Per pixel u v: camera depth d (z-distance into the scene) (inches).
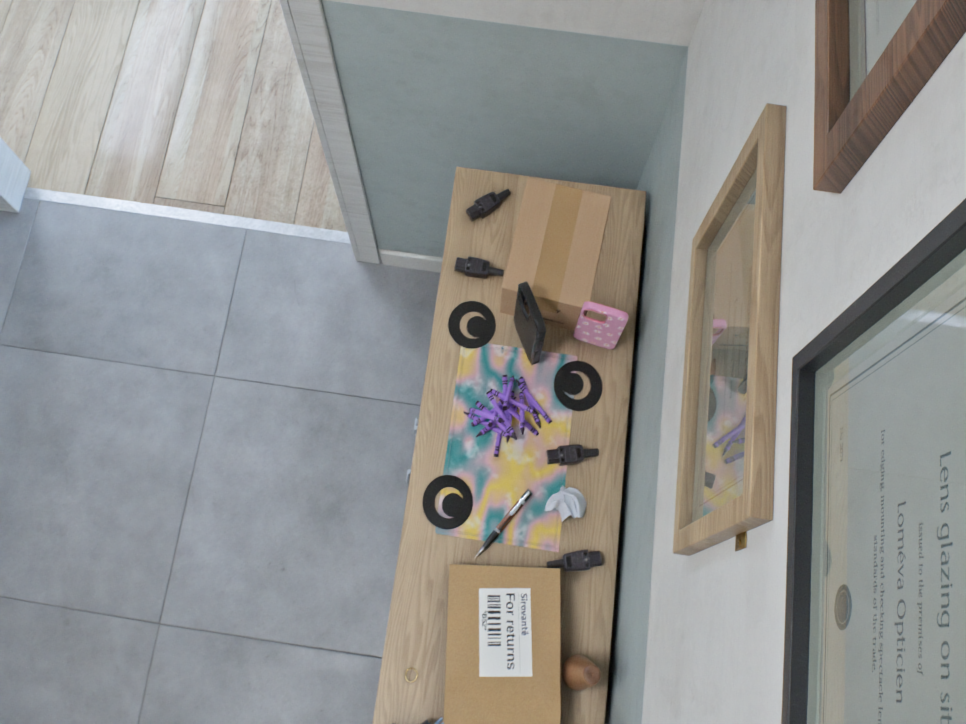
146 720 81.76
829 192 26.88
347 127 70.43
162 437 89.42
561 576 55.72
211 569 85.69
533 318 53.65
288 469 88.51
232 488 87.96
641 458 54.50
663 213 57.94
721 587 33.35
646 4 53.63
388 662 54.22
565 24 56.31
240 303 93.59
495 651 51.77
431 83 64.11
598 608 55.17
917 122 21.17
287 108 100.35
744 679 29.23
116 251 95.25
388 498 87.67
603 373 59.57
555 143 68.99
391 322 93.03
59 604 84.70
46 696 82.26
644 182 69.29
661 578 44.43
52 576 85.45
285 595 84.99
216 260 94.98
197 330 92.70
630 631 51.25
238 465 88.62
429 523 56.64
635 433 58.01
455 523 56.57
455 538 56.37
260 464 88.65
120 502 87.52
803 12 31.88
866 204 23.83
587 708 53.50
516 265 57.14
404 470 88.48
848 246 24.77
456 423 58.51
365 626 84.18
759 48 37.85
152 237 95.73
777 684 26.05
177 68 101.80
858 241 24.08
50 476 88.26
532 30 57.25
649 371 55.49
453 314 60.72
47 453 88.92
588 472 57.62
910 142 21.46
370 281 94.37
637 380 59.94
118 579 85.39
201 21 103.64
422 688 53.80
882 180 22.93
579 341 60.23
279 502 87.56
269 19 103.74
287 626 84.18
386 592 85.08
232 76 101.52
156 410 90.22
